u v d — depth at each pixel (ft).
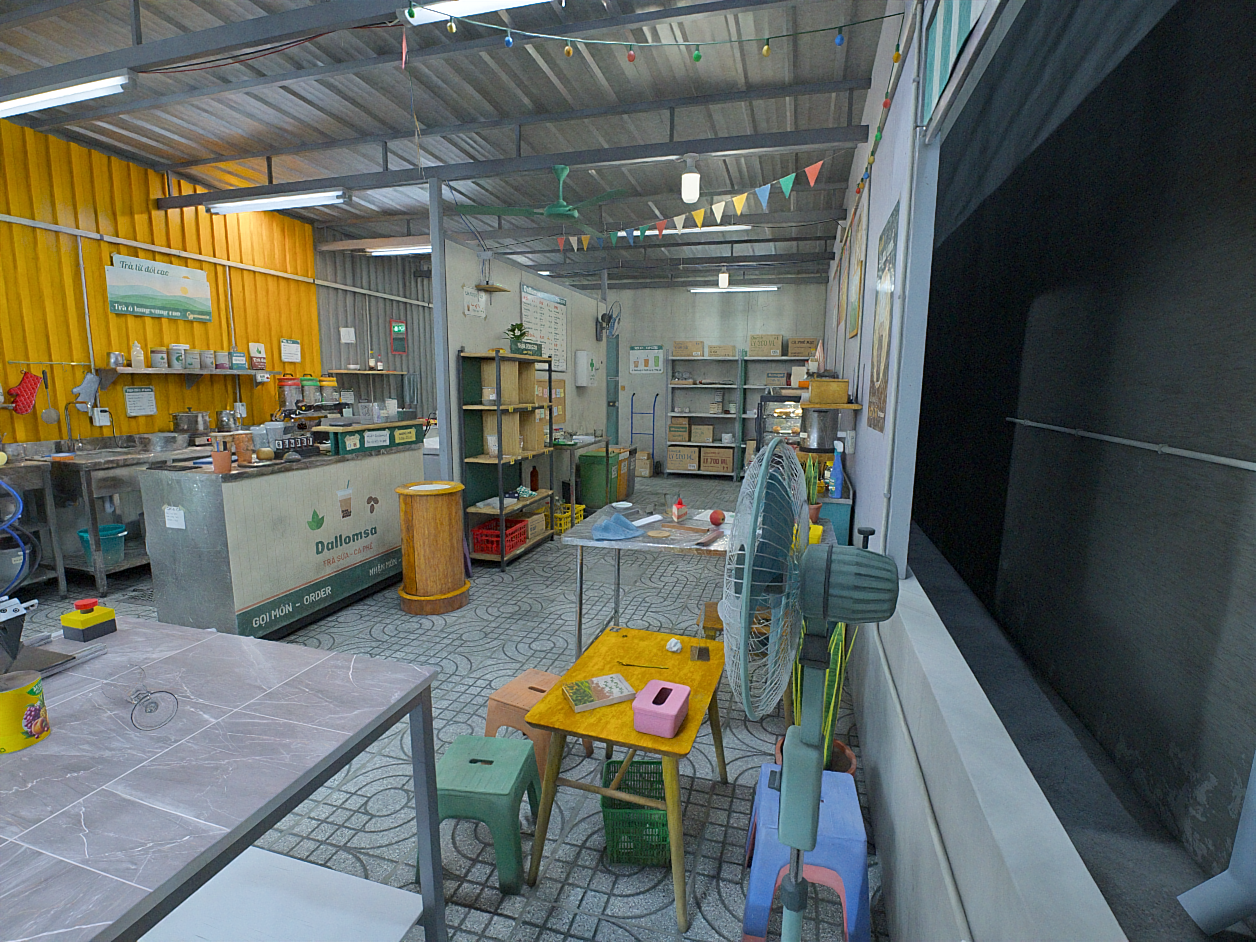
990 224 12.677
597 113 11.106
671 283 25.741
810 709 3.001
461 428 13.356
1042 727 7.561
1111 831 5.741
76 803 2.513
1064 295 8.874
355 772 6.560
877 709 5.958
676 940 4.602
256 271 16.924
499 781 5.109
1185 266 5.995
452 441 13.202
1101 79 7.910
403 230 19.993
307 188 13.005
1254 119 5.063
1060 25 9.309
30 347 11.865
